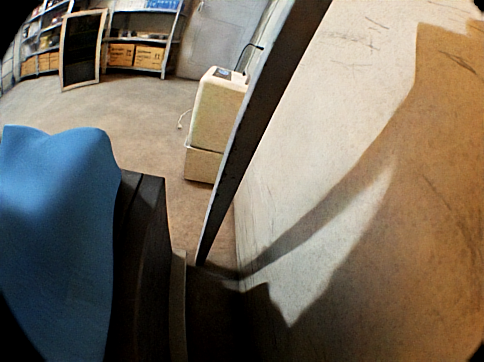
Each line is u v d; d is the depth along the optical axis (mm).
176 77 1782
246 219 562
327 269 202
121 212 132
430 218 94
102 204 84
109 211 93
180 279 338
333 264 195
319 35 301
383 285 119
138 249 118
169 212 603
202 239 344
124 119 861
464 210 61
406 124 129
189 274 473
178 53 1657
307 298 218
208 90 464
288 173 360
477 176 51
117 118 839
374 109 172
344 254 184
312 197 271
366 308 125
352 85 210
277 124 461
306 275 238
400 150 136
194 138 586
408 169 126
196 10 1194
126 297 84
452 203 75
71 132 74
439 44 62
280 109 459
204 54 1657
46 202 58
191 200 687
